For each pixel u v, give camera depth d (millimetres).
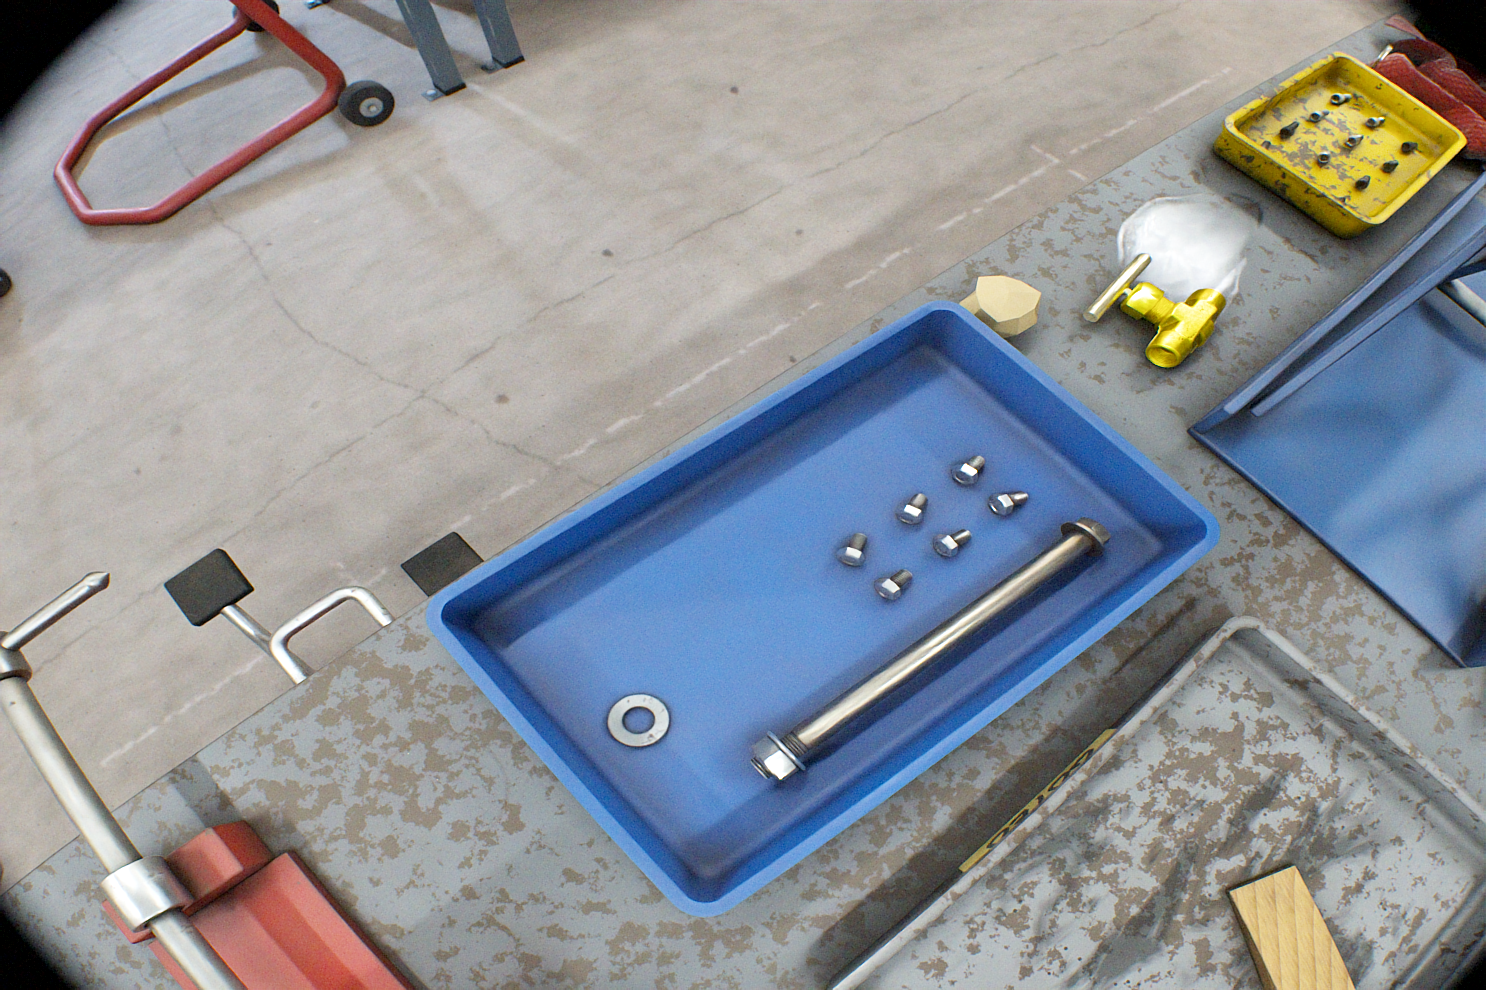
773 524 411
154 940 326
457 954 339
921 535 411
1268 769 373
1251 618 372
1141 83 1282
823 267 1120
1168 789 369
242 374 1042
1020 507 418
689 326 1081
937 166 1193
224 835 331
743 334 1079
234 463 997
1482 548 413
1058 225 488
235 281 1096
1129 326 463
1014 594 380
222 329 1067
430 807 362
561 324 1078
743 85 1246
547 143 1193
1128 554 410
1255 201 502
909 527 413
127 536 959
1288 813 365
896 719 379
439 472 999
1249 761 374
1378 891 351
